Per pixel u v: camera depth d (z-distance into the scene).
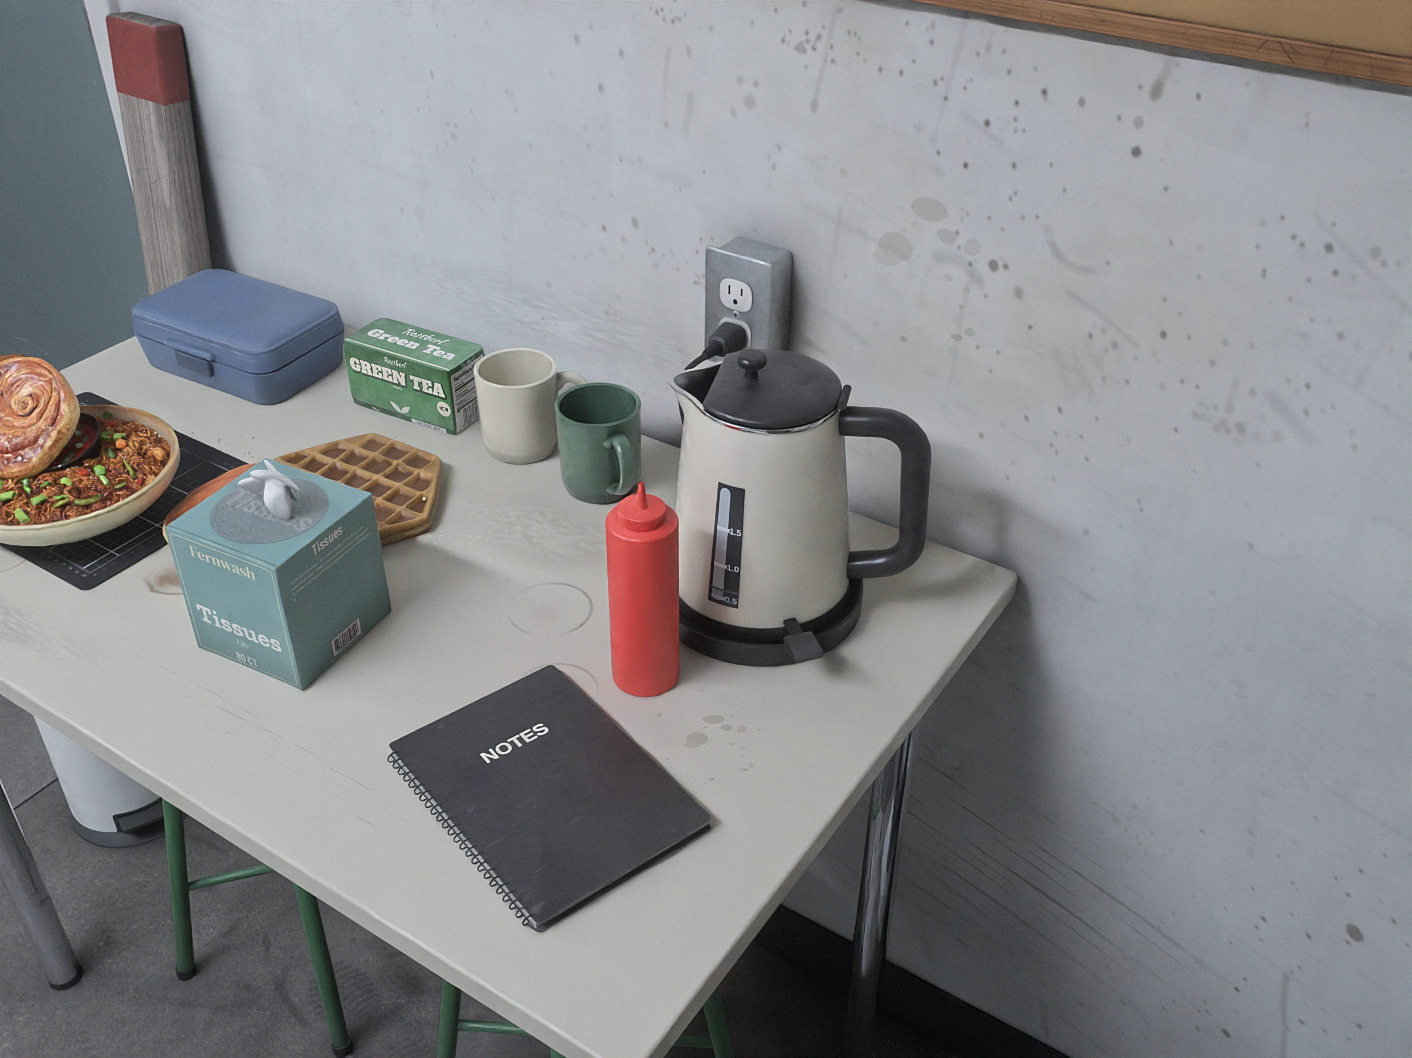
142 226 1.643
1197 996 1.370
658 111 1.204
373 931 0.917
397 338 1.405
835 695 1.082
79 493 1.203
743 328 1.211
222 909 1.808
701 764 1.019
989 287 1.104
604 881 0.914
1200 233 0.985
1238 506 1.076
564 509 1.290
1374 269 0.930
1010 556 1.228
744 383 1.043
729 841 0.958
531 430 1.327
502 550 1.236
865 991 1.518
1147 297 1.032
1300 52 0.874
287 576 1.023
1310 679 1.116
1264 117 0.921
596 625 1.151
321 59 1.414
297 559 1.028
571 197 1.313
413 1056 1.633
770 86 1.127
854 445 1.266
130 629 1.142
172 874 1.613
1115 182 1.002
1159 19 0.913
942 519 1.251
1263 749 1.177
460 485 1.322
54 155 1.795
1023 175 1.040
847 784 1.004
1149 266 1.019
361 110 1.418
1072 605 1.216
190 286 1.507
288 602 1.033
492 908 0.909
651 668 1.060
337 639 1.103
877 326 1.185
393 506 1.261
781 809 0.983
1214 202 0.968
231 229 1.650
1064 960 1.456
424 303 1.515
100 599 1.174
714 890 0.923
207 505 1.074
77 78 1.679
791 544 1.061
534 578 1.203
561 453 1.281
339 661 1.111
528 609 1.167
